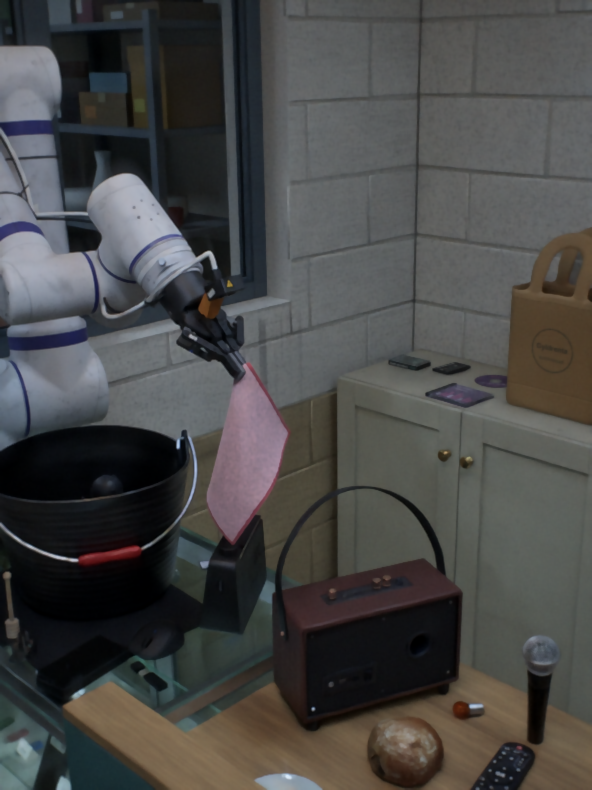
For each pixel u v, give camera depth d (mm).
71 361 2009
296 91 2669
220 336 1489
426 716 1454
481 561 2767
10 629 1563
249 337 2746
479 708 1448
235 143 2835
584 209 2730
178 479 1608
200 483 2736
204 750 1171
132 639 1522
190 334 1466
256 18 2641
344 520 3110
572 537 2535
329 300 2942
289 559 3069
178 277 1498
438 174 3042
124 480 1818
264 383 2826
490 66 2828
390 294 3136
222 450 1523
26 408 1972
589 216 2724
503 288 2975
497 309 3008
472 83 2887
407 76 2971
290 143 2696
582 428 2546
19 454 1741
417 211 3131
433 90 2982
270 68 2671
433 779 1328
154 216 1524
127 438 1806
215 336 1483
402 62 2942
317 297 2903
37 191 1942
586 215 2730
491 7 2783
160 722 1221
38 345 1980
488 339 3058
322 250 2873
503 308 2992
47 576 1572
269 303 2802
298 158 2729
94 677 1453
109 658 1482
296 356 2895
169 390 2586
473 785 1290
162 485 1566
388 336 3176
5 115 1903
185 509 1618
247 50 2645
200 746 1178
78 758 1258
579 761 1357
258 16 2644
